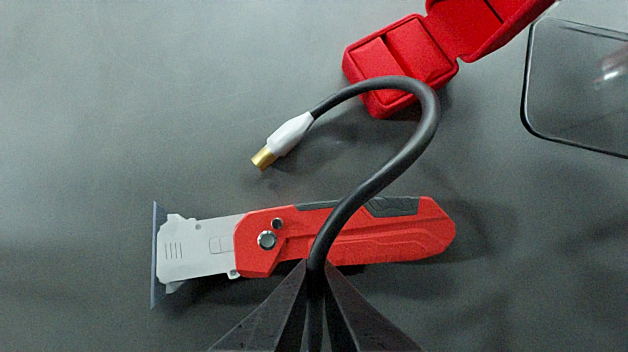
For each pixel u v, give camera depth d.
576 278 0.151
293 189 0.164
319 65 0.179
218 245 0.144
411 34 0.163
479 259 0.154
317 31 0.183
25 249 0.160
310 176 0.165
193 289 0.154
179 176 0.167
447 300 0.150
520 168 0.163
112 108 0.176
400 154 0.097
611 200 0.159
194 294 0.154
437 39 0.162
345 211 0.098
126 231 0.161
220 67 0.180
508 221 0.158
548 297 0.150
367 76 0.159
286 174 0.166
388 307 0.150
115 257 0.158
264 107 0.174
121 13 0.189
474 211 0.159
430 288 0.152
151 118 0.174
